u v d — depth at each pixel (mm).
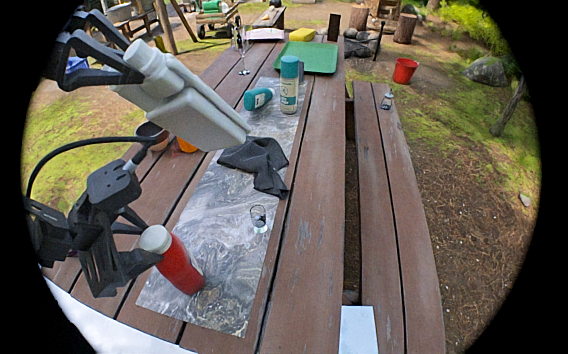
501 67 2535
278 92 984
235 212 569
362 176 1067
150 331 385
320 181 635
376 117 1401
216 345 375
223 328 394
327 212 566
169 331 387
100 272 224
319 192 609
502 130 1891
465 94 2505
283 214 564
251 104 822
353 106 1639
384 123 1357
